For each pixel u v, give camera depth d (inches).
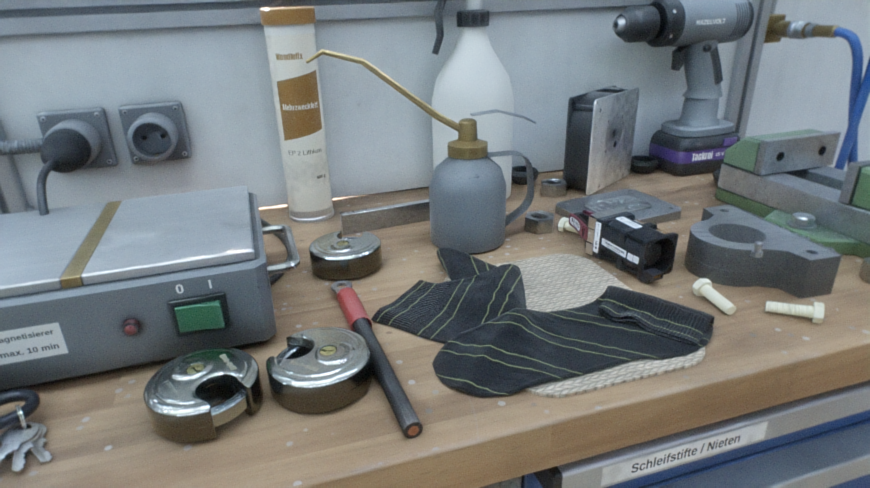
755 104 38.98
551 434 13.94
